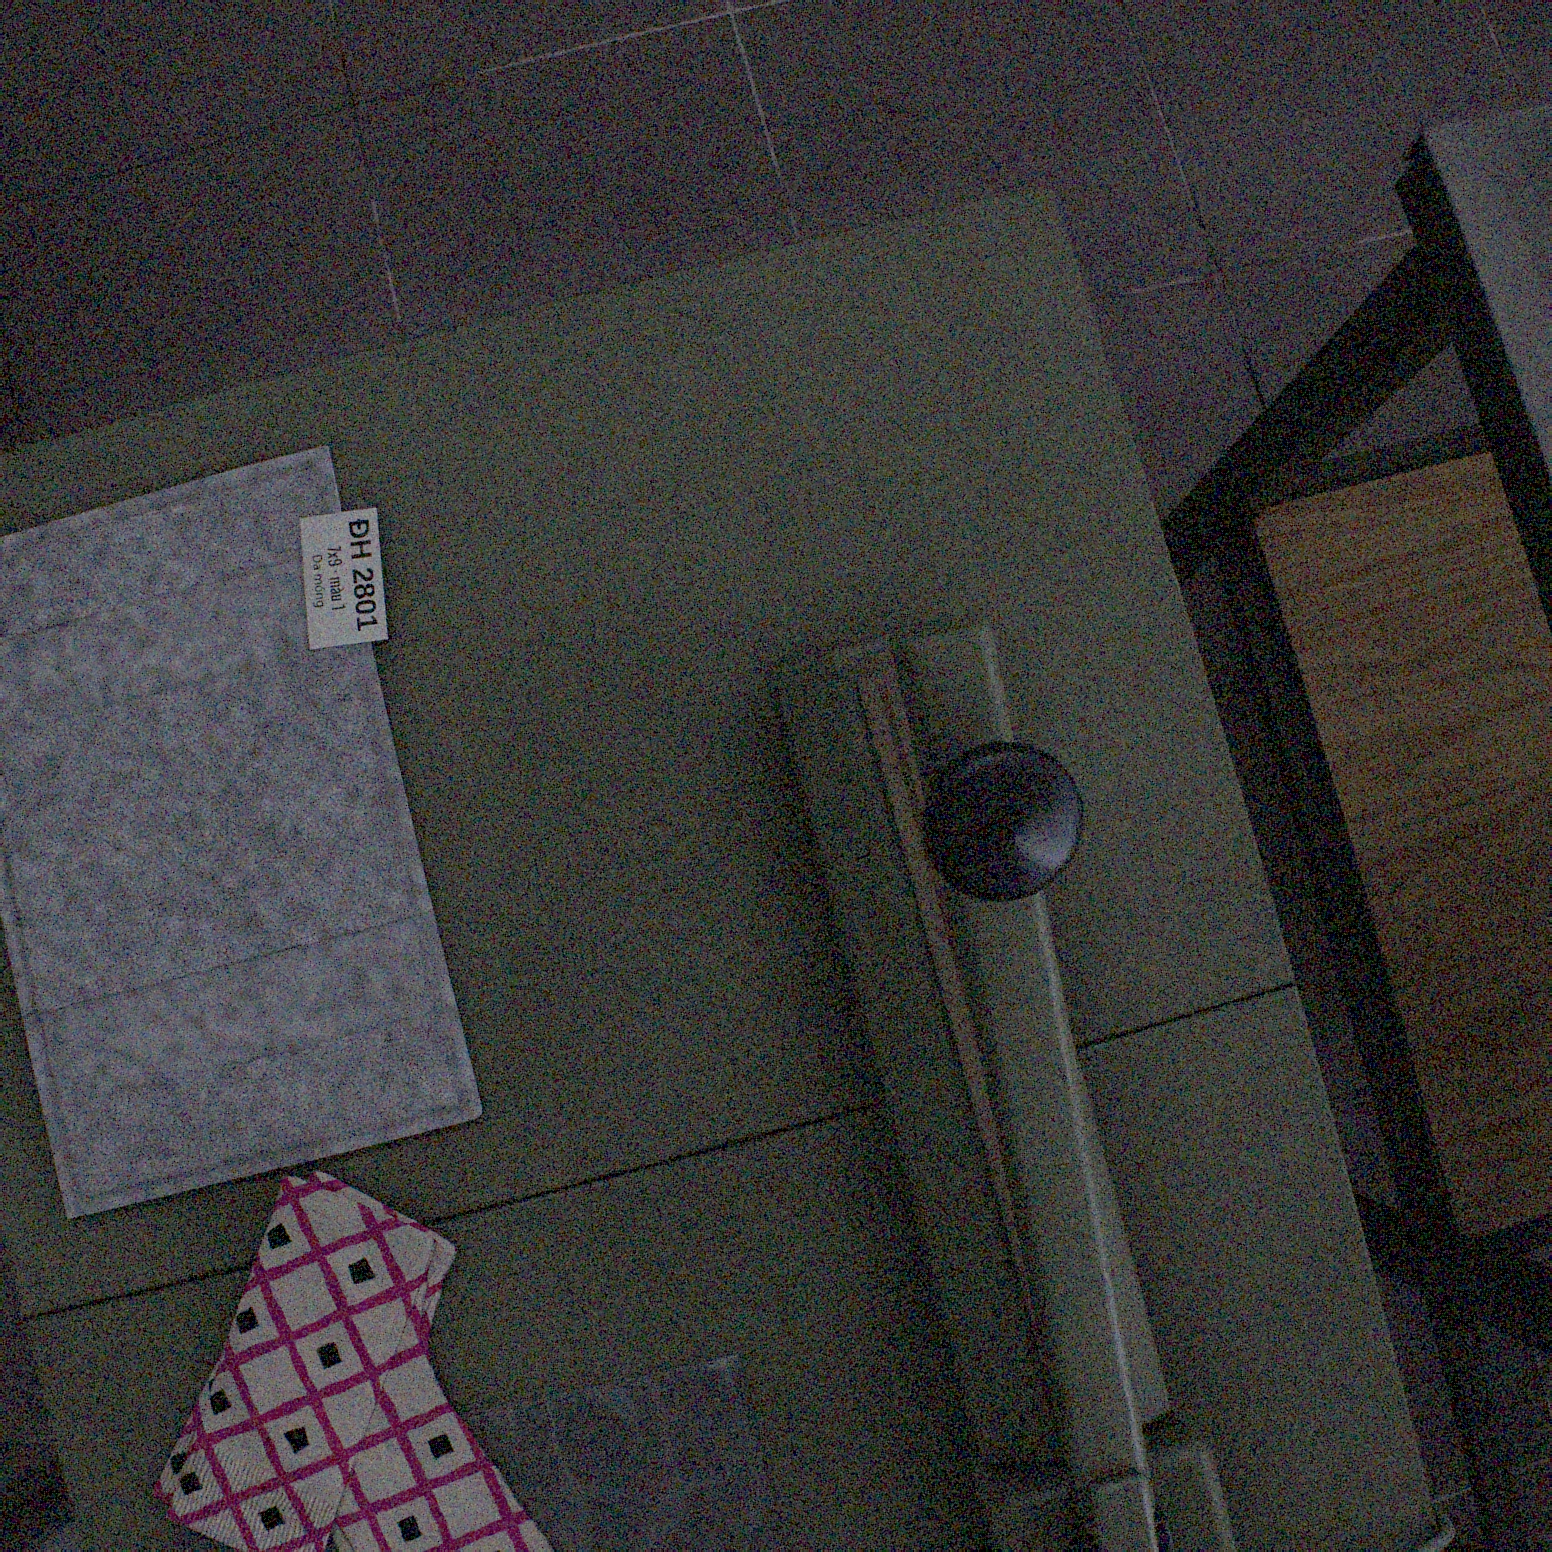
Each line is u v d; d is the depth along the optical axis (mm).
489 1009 669
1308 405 1084
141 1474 639
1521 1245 1274
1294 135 1654
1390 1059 1294
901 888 621
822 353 711
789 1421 648
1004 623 695
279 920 669
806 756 642
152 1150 654
